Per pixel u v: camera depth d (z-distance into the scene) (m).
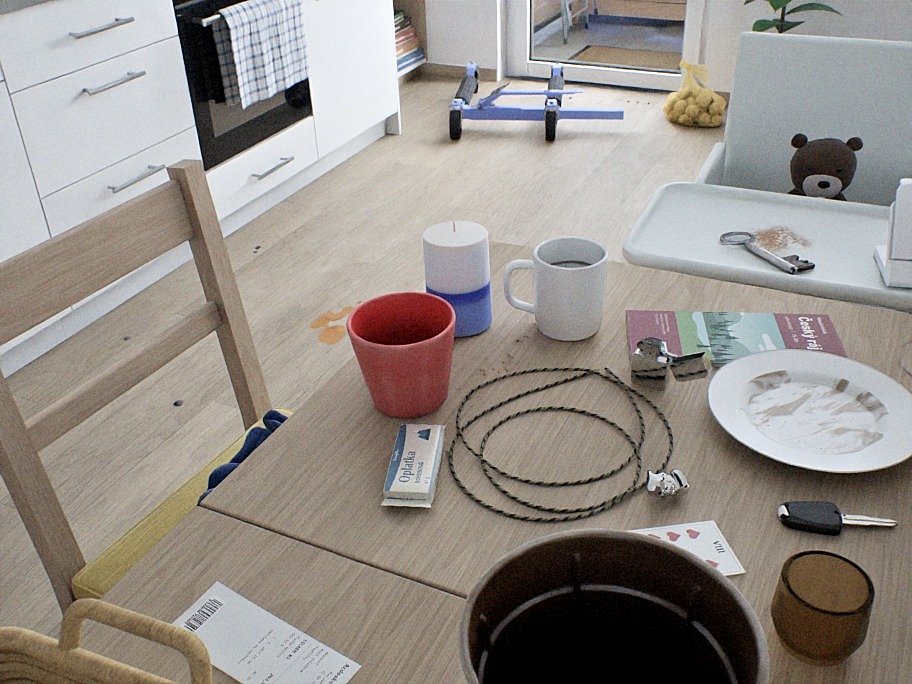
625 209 3.156
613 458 0.862
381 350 0.866
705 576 0.530
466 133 3.871
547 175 3.442
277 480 0.853
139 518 1.918
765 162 1.622
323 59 3.275
